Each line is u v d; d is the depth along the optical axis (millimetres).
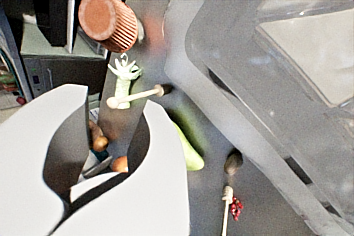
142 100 237
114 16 124
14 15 835
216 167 213
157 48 177
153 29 168
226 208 183
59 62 962
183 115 203
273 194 177
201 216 304
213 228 302
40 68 877
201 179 245
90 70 1278
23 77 816
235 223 250
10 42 630
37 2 813
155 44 176
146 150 62
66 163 57
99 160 1517
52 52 917
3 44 683
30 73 843
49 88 1056
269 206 190
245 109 103
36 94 997
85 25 128
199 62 107
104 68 1430
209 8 86
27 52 770
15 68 746
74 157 69
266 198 187
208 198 259
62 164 51
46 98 50
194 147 219
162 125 78
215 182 229
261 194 188
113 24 128
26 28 881
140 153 77
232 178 205
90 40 1323
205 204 273
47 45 924
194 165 190
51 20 780
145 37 179
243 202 214
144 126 76
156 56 183
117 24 129
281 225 192
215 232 306
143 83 218
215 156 204
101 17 125
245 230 244
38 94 1012
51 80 972
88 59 1179
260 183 182
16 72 780
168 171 54
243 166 185
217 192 237
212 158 209
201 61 106
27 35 850
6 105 1249
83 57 1147
